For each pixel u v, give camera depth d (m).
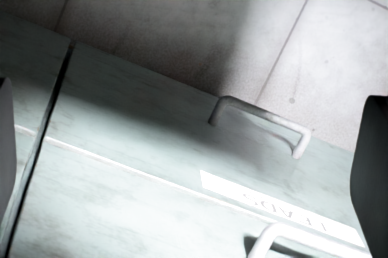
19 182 0.475
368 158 0.117
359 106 1.072
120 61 0.865
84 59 0.807
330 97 1.063
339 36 1.028
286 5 1.004
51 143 0.567
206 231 0.533
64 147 0.569
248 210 0.607
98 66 0.805
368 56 1.043
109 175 0.549
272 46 1.025
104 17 0.989
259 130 0.853
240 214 0.592
